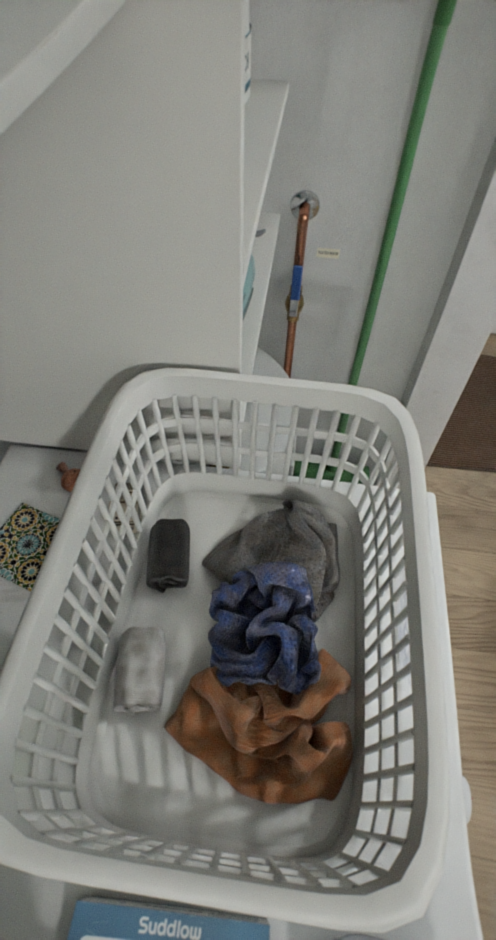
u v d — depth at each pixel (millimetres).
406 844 380
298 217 1063
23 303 606
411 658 462
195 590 701
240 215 489
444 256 1132
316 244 1149
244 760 579
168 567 661
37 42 265
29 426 793
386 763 589
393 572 546
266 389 630
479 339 1207
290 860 509
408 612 488
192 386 641
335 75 897
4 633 671
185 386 641
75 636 522
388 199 1053
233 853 502
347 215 1090
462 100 901
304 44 869
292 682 570
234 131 432
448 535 1887
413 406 1402
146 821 548
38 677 454
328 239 1137
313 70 895
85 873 345
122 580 651
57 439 810
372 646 579
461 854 539
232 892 340
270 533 706
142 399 632
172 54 395
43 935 502
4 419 788
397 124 943
